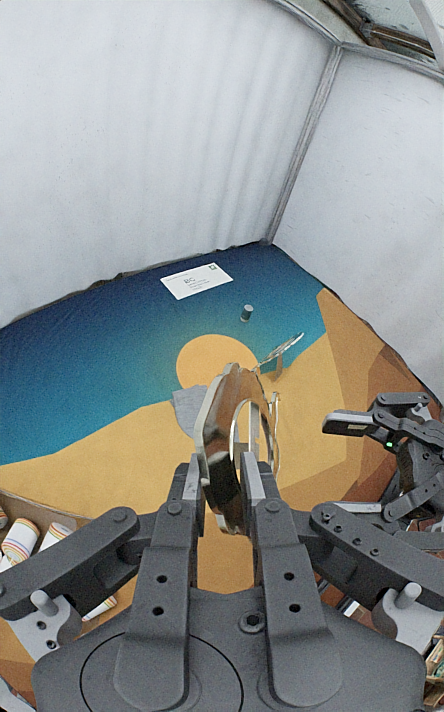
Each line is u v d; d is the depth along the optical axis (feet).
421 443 0.454
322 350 2.291
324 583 1.030
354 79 1.258
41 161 1.018
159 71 0.924
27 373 1.494
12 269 1.433
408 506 0.355
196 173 1.910
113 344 1.829
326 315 2.643
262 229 3.224
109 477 1.272
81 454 1.303
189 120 1.413
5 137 0.686
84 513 1.100
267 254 3.162
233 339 2.123
